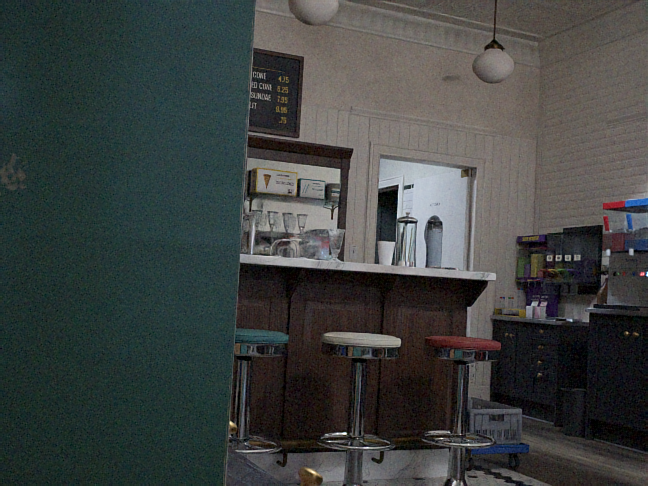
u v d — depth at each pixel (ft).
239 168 0.907
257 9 20.102
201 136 0.890
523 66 23.367
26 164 0.817
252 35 0.919
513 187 23.081
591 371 18.165
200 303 0.884
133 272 0.856
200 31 0.894
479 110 22.705
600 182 20.937
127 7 0.863
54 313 0.823
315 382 12.659
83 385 0.831
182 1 0.887
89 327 0.836
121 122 0.856
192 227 0.883
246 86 0.913
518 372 21.391
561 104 22.600
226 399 0.891
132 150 0.860
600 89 21.222
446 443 11.676
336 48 20.991
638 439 17.025
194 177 0.886
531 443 17.280
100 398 0.838
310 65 20.679
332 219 20.727
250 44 0.917
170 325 0.870
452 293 13.715
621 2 19.667
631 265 17.966
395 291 13.277
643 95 19.807
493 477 13.724
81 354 0.832
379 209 29.844
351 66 21.147
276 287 12.450
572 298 21.567
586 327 20.367
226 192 0.900
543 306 20.946
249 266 12.363
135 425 0.851
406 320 13.345
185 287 0.877
